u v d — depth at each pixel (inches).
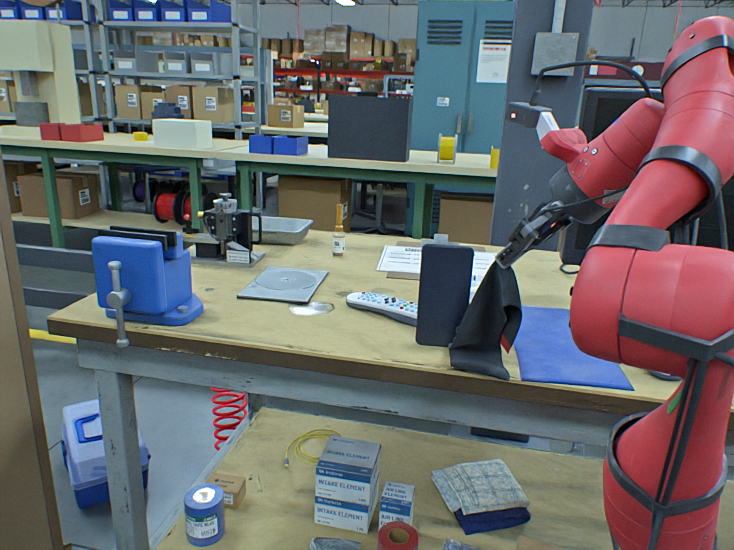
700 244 39.05
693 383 14.12
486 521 48.59
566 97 61.48
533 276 48.49
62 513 60.41
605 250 15.82
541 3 59.37
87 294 100.64
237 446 58.72
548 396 30.24
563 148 25.37
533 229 26.23
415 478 54.88
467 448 59.92
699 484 16.92
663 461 17.00
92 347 37.77
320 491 47.46
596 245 16.18
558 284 46.61
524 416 32.38
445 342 33.88
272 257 51.02
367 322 37.25
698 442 15.88
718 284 13.71
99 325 35.43
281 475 54.54
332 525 48.27
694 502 17.15
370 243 57.19
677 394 16.77
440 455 58.56
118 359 37.58
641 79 24.25
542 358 32.69
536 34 58.68
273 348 33.11
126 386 39.40
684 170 17.79
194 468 68.41
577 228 40.55
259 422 63.13
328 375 34.42
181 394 84.83
